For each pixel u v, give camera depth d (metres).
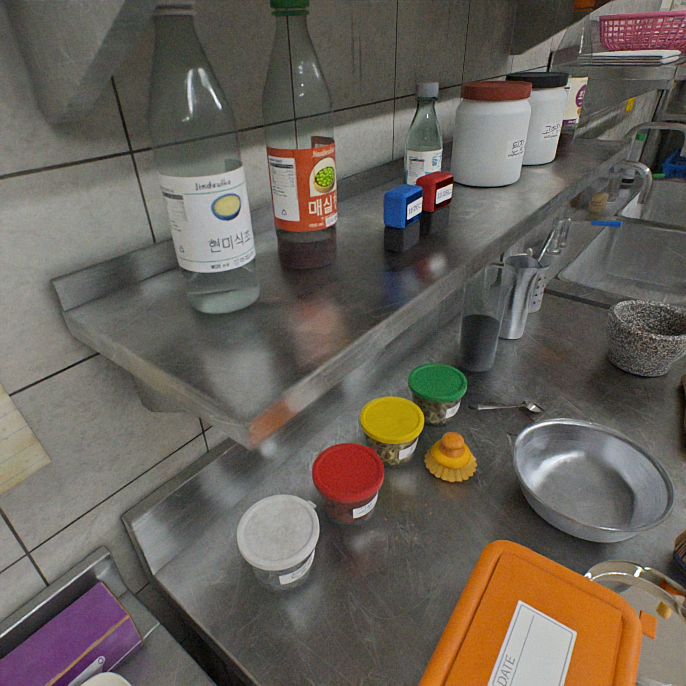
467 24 0.932
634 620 0.518
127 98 0.485
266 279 0.538
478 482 0.816
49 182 0.455
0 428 0.491
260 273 0.552
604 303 1.326
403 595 0.658
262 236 0.653
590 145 1.064
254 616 0.641
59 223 0.473
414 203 0.570
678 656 0.588
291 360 0.403
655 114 2.799
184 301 0.499
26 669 0.533
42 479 0.546
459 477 0.814
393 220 0.571
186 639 0.862
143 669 0.593
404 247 0.587
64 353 0.518
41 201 0.454
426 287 0.510
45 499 0.557
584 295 1.364
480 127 0.768
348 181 0.776
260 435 0.359
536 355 1.124
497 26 1.025
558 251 1.602
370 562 0.700
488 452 0.873
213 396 0.366
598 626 0.514
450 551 0.711
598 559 0.695
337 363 0.411
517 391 1.016
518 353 1.133
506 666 0.484
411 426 0.816
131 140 0.501
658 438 0.891
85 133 0.465
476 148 0.787
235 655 0.602
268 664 0.592
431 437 0.909
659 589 0.656
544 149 0.915
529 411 0.962
